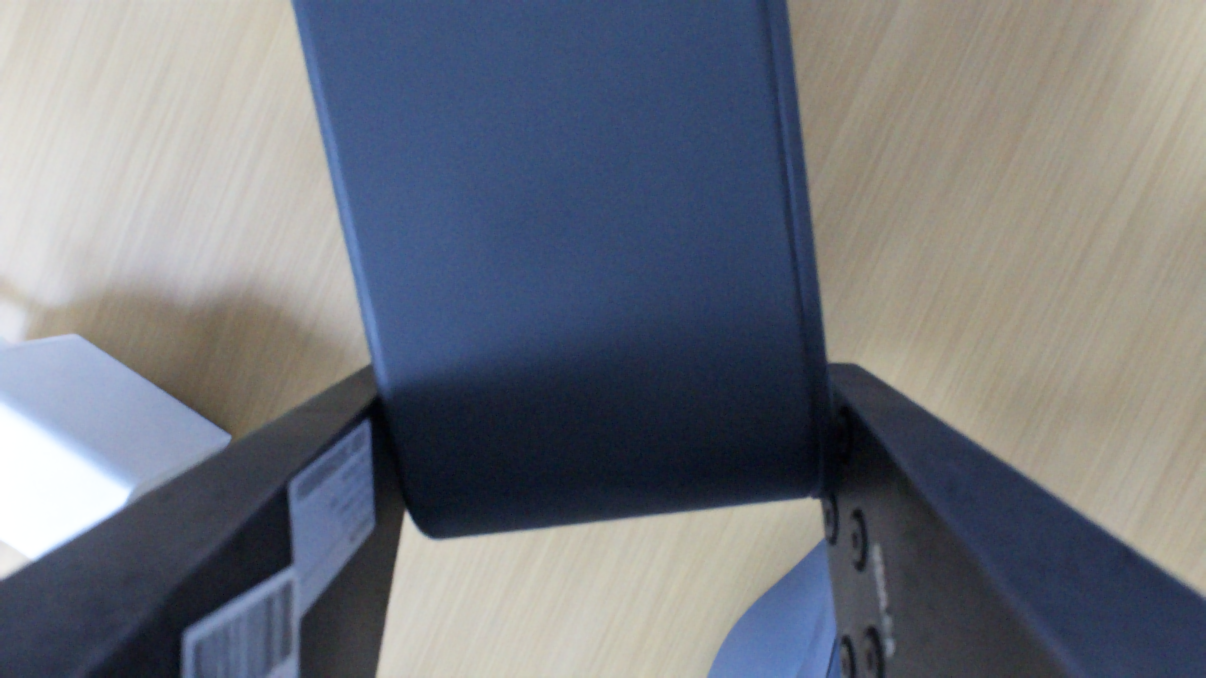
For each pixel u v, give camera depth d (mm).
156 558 73
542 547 224
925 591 85
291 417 111
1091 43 214
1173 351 222
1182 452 225
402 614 225
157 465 182
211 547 75
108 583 69
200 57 211
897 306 220
